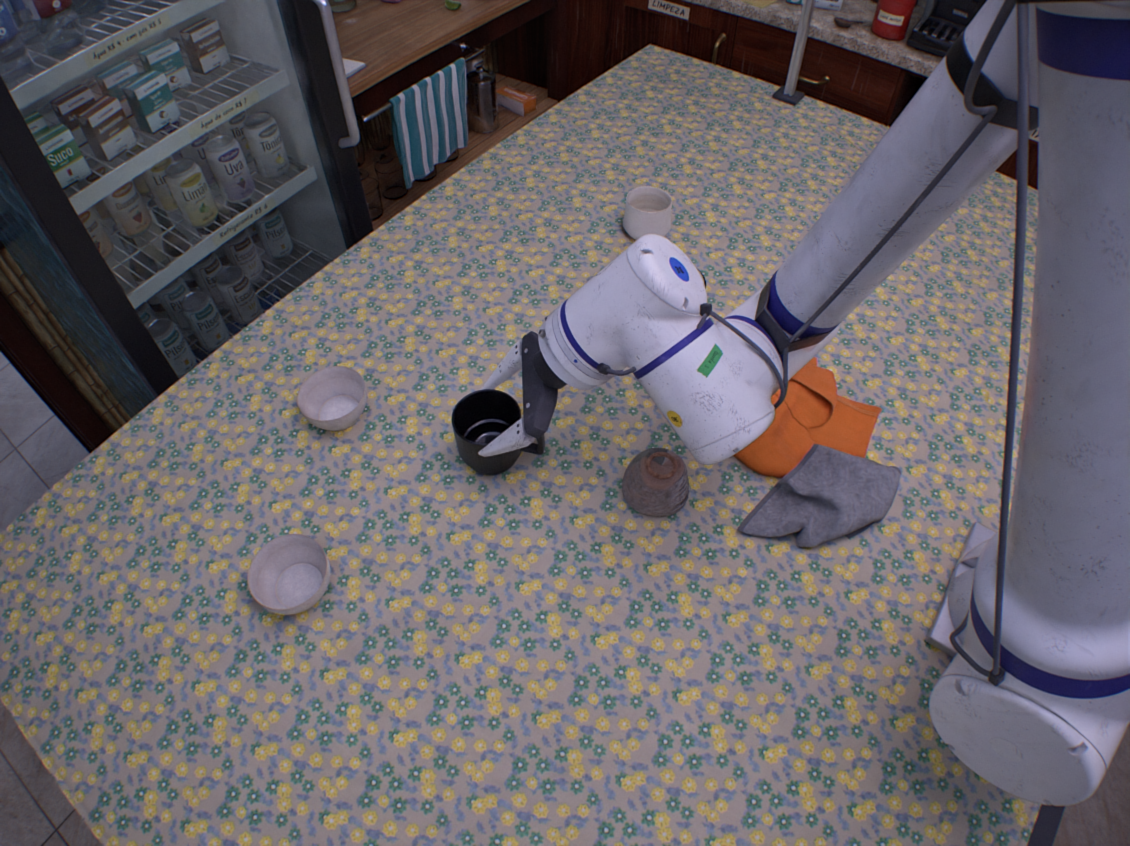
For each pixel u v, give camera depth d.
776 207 1.282
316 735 0.731
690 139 1.426
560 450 0.956
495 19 1.678
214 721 0.737
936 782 0.683
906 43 1.545
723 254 1.199
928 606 0.807
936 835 0.650
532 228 1.247
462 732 0.735
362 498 0.915
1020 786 0.518
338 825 0.675
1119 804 1.305
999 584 0.417
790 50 1.705
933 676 0.755
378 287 1.160
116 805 0.675
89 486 0.928
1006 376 1.027
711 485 0.919
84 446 1.803
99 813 0.668
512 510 0.901
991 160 0.458
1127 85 0.238
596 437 0.969
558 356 0.739
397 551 0.868
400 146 1.540
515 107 2.029
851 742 0.716
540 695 0.759
